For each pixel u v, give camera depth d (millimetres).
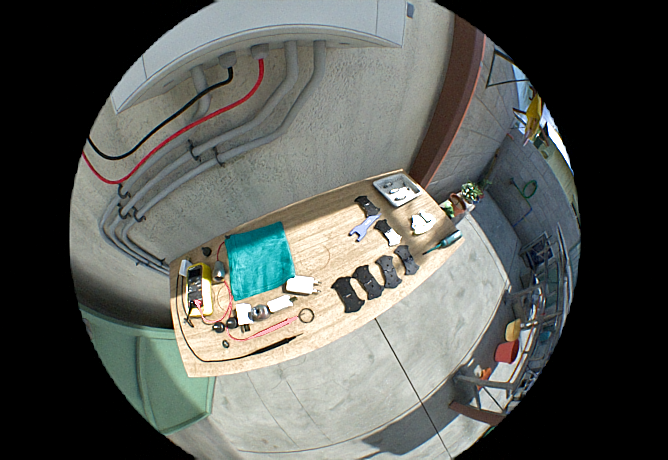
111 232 99
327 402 625
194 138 156
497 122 440
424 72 176
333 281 304
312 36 64
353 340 868
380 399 611
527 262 936
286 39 65
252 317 263
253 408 544
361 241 350
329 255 333
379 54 139
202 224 303
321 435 439
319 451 316
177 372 339
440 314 903
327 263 324
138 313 357
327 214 388
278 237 349
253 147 220
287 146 268
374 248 340
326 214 388
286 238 349
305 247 343
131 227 158
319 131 269
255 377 701
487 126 456
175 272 297
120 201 104
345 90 205
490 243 1206
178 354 403
